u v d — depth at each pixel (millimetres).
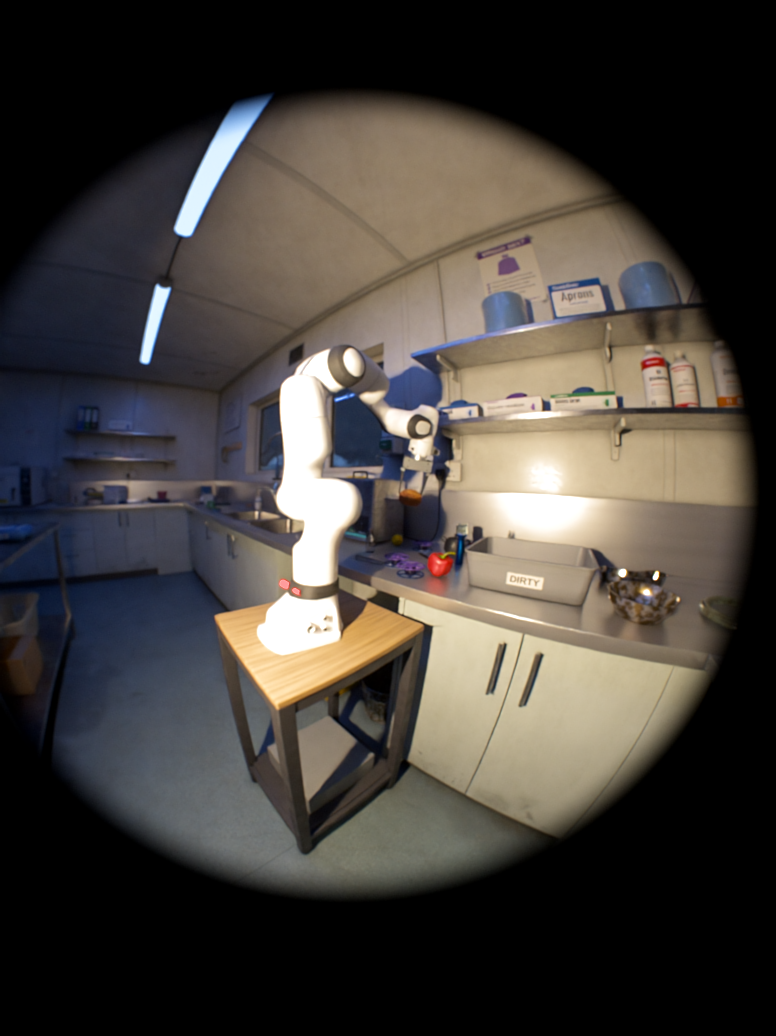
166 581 2635
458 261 1117
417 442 953
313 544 587
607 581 609
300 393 549
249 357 2699
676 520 561
